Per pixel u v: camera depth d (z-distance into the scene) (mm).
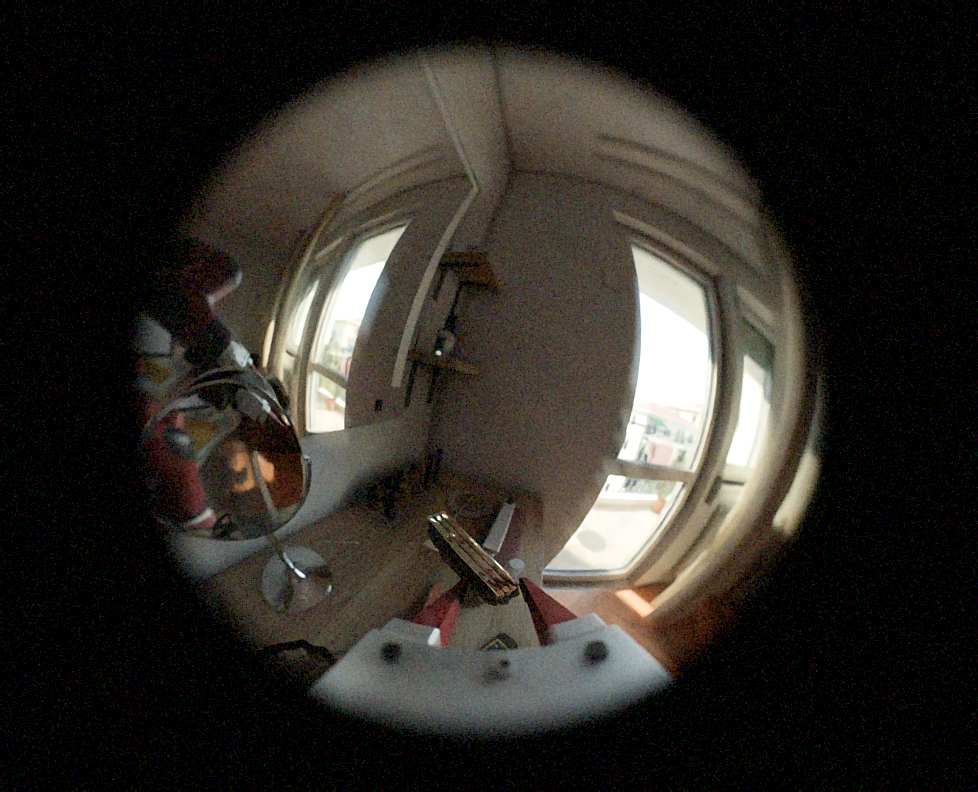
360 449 347
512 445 612
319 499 216
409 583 162
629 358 561
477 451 642
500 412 621
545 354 582
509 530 381
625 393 570
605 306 515
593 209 466
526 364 598
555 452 574
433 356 432
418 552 249
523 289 594
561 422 570
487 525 391
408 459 568
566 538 615
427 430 662
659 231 352
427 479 480
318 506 209
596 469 532
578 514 609
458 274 524
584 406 549
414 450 597
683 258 375
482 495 532
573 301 549
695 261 318
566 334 561
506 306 611
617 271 483
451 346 476
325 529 188
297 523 145
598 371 535
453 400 662
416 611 108
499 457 623
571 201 494
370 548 208
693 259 320
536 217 558
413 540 280
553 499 571
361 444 349
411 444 571
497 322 620
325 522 205
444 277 473
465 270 490
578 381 555
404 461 546
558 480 569
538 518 447
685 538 297
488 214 557
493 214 599
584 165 325
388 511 306
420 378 539
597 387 536
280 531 103
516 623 103
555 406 575
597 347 533
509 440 614
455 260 435
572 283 545
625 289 481
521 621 107
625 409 570
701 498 305
